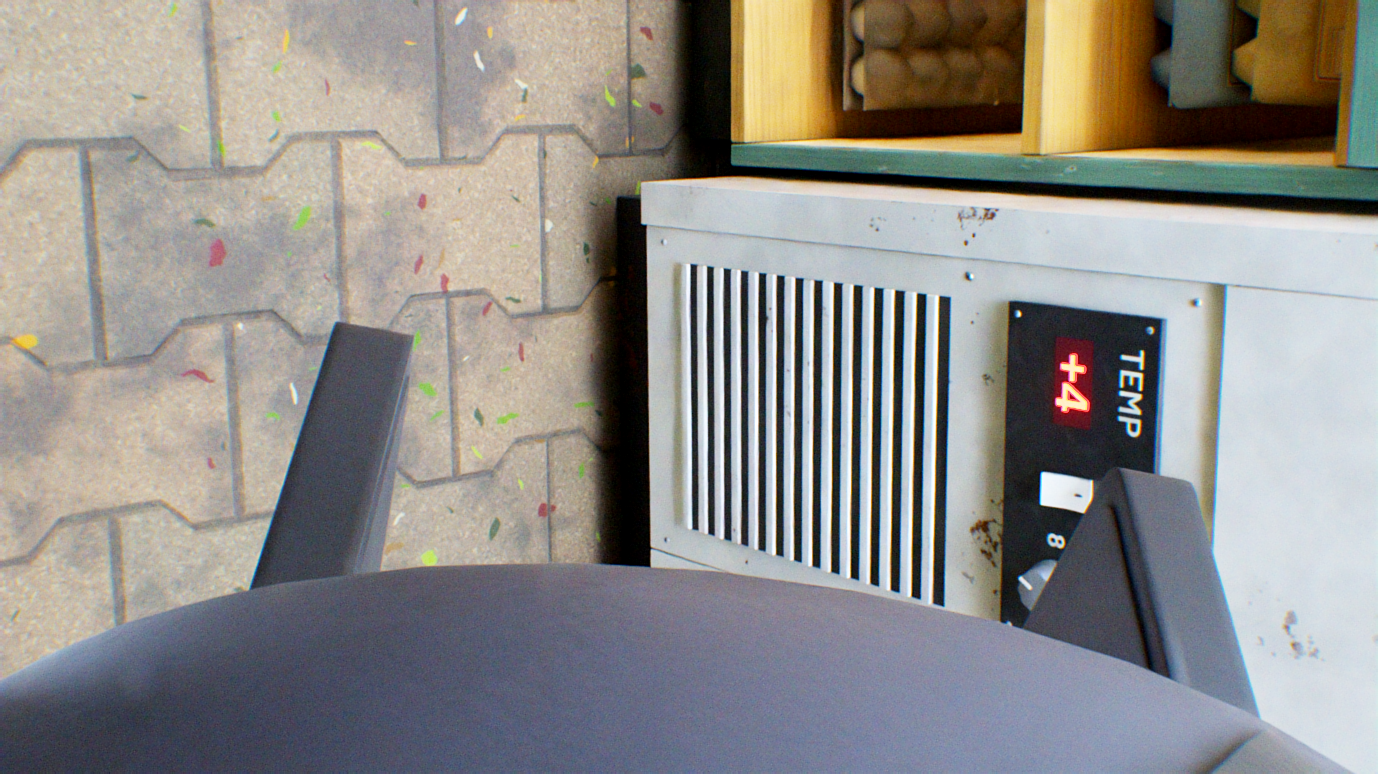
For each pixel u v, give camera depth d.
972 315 1.193
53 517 1.270
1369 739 1.005
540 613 0.058
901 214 1.226
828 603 0.061
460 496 1.498
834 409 1.310
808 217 1.299
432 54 1.416
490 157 1.467
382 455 0.081
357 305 1.405
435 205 1.438
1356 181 1.071
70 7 1.224
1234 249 1.027
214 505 1.351
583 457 1.579
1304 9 1.196
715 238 1.391
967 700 0.057
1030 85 1.251
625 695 0.055
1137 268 1.080
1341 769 0.066
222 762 0.054
